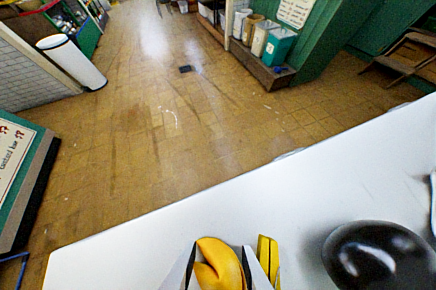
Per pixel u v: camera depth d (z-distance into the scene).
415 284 0.073
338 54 1.821
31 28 1.535
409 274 0.076
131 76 1.806
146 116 1.363
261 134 1.158
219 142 1.139
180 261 0.096
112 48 2.378
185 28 2.700
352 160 0.163
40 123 1.408
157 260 0.122
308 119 1.219
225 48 2.054
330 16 0.898
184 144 1.149
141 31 2.770
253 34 1.464
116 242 0.132
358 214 0.132
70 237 0.817
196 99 1.461
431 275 0.075
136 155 1.117
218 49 2.090
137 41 2.479
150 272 0.118
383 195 0.140
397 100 1.288
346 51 1.852
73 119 1.408
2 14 1.391
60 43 1.219
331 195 0.143
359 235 0.096
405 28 1.299
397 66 1.257
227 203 0.146
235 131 1.192
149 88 1.627
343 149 0.172
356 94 1.365
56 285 0.116
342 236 0.102
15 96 1.412
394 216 0.129
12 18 1.416
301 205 0.140
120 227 0.139
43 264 0.748
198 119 1.298
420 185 0.142
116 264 0.122
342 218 0.131
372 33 1.525
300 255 0.118
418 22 1.261
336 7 0.850
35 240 0.816
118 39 2.604
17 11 1.401
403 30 1.315
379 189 0.143
